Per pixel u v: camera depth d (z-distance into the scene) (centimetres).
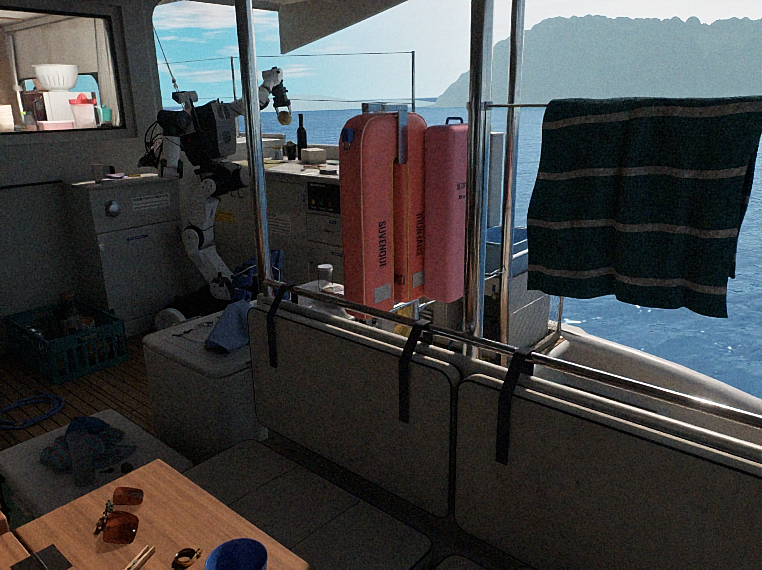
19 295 340.7
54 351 296.2
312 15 419.7
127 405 278.9
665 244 94.3
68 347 301.1
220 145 328.5
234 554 76.0
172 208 366.5
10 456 177.2
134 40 364.7
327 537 126.5
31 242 340.6
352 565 119.3
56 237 350.5
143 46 369.6
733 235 88.3
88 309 365.7
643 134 93.5
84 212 336.1
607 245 102.4
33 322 349.2
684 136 89.4
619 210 97.7
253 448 160.8
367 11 387.6
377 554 122.2
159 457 175.4
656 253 95.8
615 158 97.0
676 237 93.1
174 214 368.3
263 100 350.8
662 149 93.1
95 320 345.9
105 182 342.9
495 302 317.1
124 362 325.1
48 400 281.7
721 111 85.7
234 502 137.8
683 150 89.9
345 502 138.5
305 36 428.9
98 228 333.8
